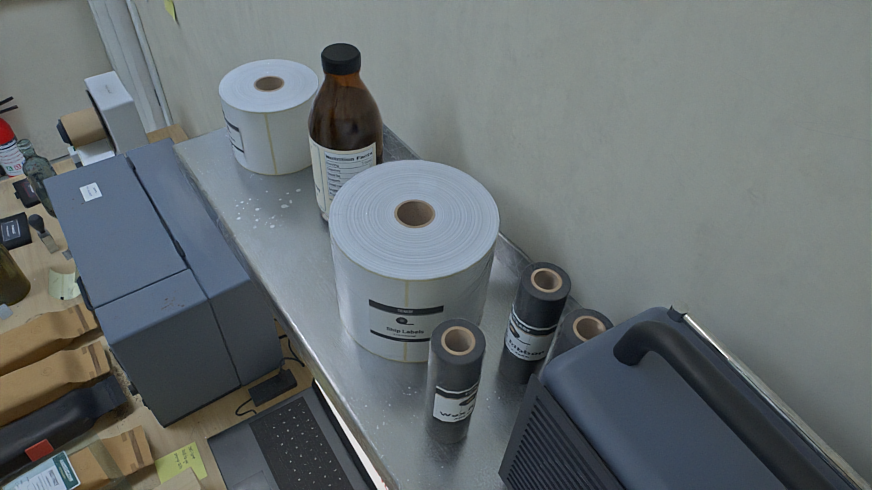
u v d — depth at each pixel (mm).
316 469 1049
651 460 270
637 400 291
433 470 413
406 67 556
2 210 1477
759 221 318
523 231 508
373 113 498
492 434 434
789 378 343
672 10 309
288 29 758
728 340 370
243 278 982
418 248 414
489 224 434
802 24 259
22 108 2534
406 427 434
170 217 1071
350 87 517
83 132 1454
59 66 2520
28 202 1481
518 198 494
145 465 1027
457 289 417
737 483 264
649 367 304
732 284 350
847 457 331
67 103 2637
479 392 457
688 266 372
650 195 374
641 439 277
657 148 354
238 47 968
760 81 286
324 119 487
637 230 396
